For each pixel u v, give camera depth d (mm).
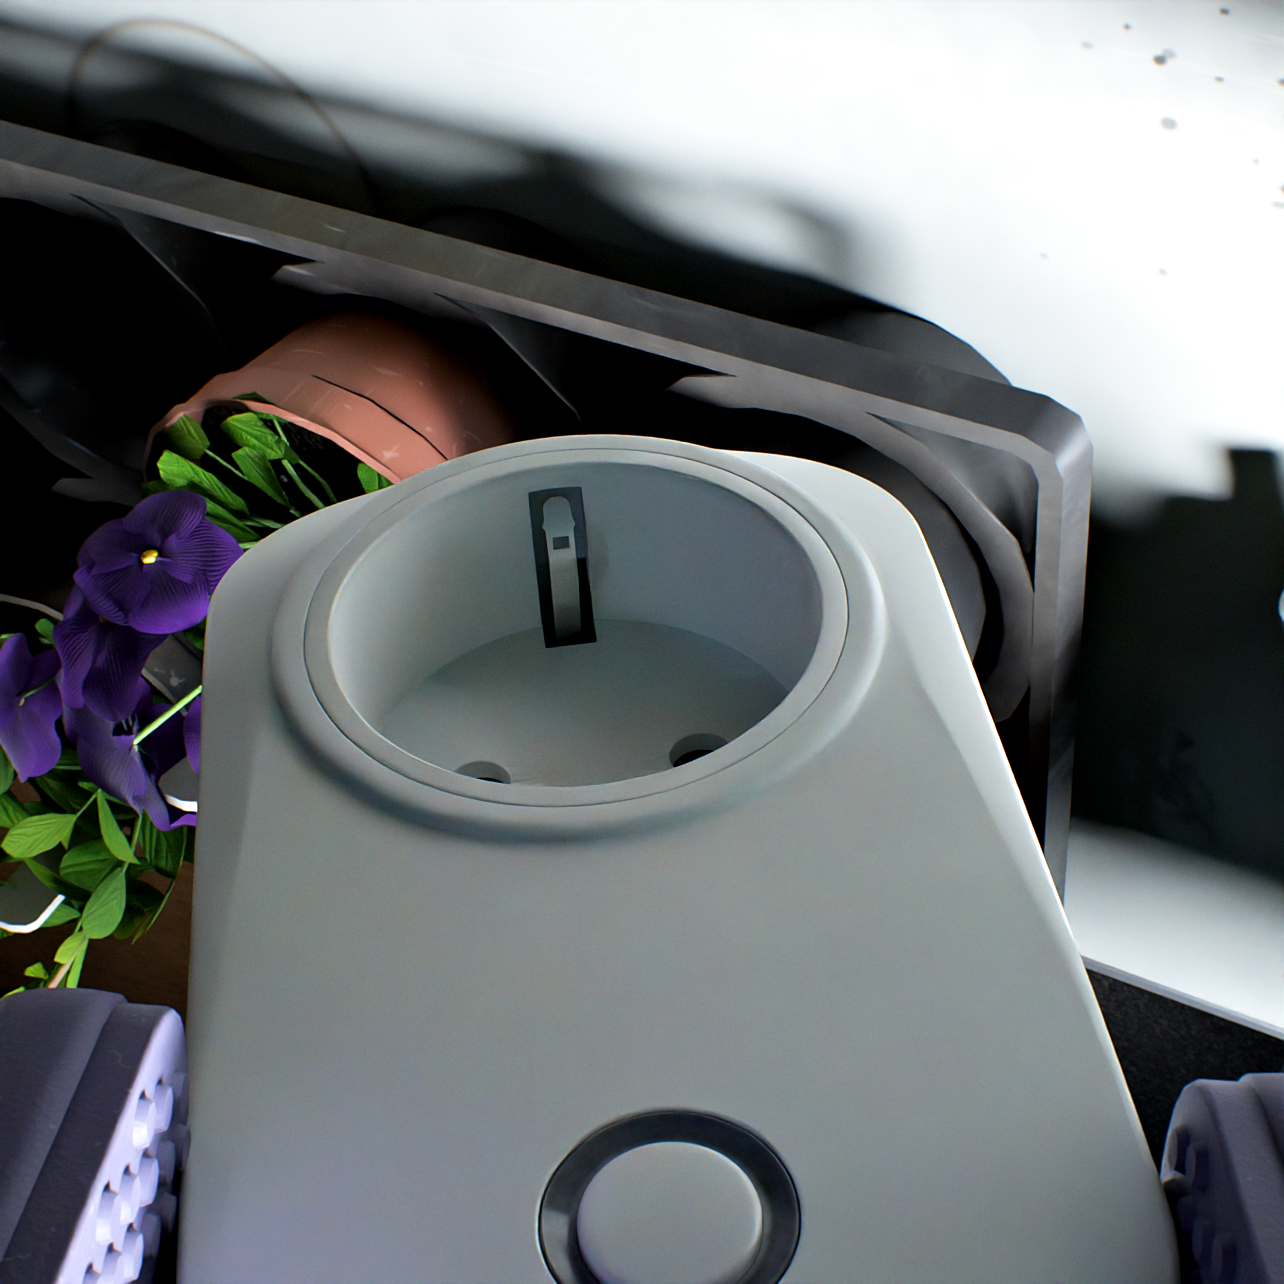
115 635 445
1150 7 392
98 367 590
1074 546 435
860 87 435
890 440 432
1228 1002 583
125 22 528
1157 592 492
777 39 437
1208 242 420
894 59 427
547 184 497
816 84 440
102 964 1683
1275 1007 574
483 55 479
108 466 580
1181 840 547
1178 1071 1892
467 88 488
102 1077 130
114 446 582
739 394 444
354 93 506
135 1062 132
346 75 504
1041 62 411
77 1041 132
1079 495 426
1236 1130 132
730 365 439
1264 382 437
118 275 592
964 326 465
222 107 532
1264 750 510
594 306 451
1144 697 517
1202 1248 131
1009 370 468
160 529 436
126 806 569
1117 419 462
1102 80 407
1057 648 451
